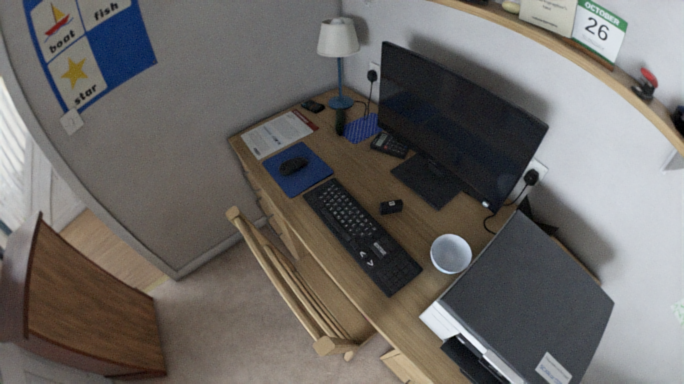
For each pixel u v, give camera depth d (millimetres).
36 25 225
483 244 775
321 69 1231
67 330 484
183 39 715
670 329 329
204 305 1331
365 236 791
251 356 1168
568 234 732
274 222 1391
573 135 579
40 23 236
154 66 701
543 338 413
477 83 573
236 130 1141
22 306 285
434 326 590
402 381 1094
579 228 682
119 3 450
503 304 477
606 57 310
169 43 687
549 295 474
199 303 1336
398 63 732
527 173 755
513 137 560
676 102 240
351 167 984
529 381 359
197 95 902
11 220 951
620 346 583
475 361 507
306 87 1249
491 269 530
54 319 436
